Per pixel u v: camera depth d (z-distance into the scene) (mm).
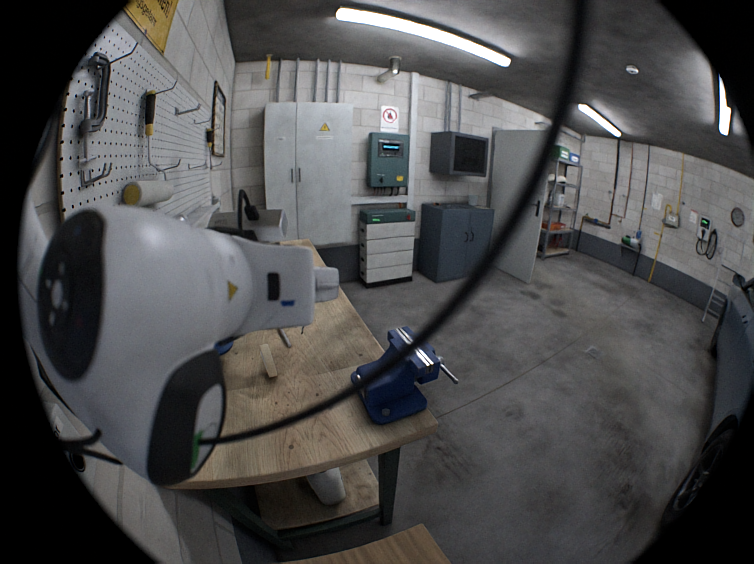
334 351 725
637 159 3409
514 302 2917
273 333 777
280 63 1986
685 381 1352
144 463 73
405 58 2194
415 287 3210
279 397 548
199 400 107
